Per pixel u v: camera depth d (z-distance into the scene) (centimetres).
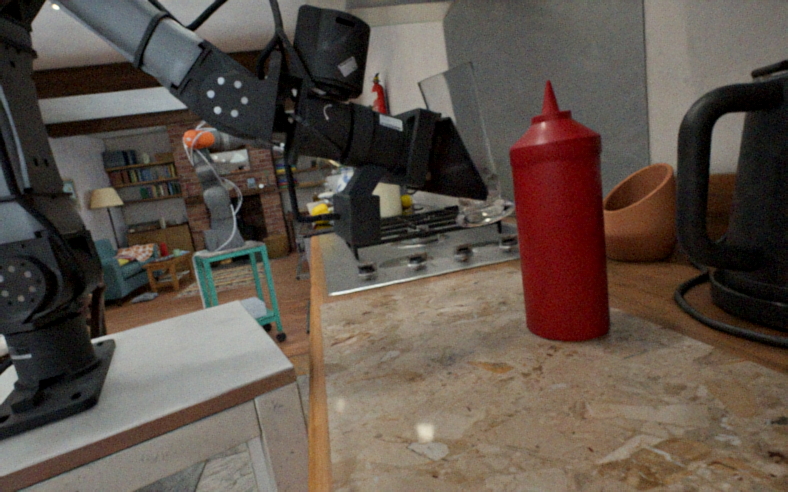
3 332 35.0
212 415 33.0
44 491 27.7
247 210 744.5
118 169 680.2
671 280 48.4
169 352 44.1
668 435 23.4
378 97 255.5
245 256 755.6
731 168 56.5
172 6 277.9
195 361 40.4
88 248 39.8
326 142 35.5
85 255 39.3
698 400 26.0
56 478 28.0
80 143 613.3
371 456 25.5
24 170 34.8
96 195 594.3
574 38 81.9
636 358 32.1
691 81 59.9
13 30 34.8
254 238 714.3
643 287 47.6
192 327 52.0
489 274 62.5
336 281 72.2
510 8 102.5
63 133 540.8
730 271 38.3
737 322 35.7
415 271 70.6
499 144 121.3
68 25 282.1
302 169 732.9
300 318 342.3
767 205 33.6
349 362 39.3
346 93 36.9
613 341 35.4
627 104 71.8
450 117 37.9
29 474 27.0
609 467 21.7
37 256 35.1
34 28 279.0
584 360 33.0
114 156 674.2
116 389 36.6
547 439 24.6
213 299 264.6
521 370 33.0
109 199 599.5
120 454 29.8
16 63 35.5
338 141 36.2
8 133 34.0
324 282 74.5
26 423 31.5
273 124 34.2
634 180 62.4
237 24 322.0
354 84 35.6
